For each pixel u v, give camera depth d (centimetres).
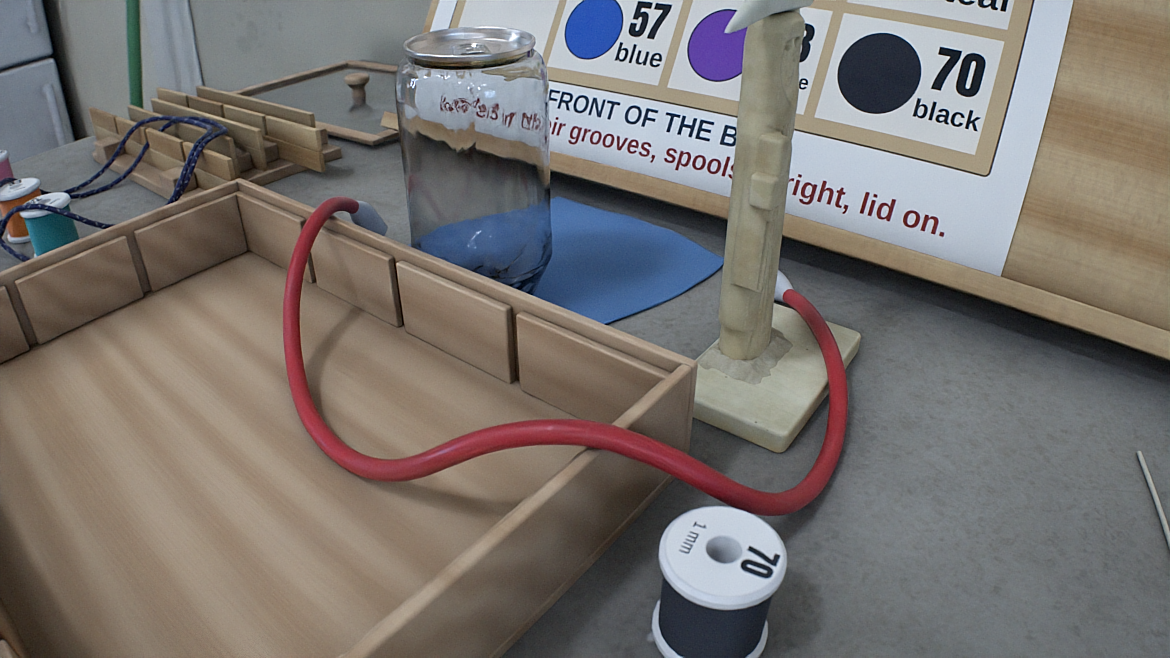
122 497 22.4
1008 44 32.4
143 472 23.5
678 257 38.8
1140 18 29.0
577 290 35.7
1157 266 28.7
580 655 18.7
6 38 142.3
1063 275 31.0
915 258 33.5
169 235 34.3
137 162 49.6
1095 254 30.2
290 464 24.3
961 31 33.7
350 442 25.3
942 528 22.3
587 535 20.5
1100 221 30.1
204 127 48.0
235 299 34.0
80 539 20.6
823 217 37.3
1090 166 30.4
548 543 18.7
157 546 20.7
